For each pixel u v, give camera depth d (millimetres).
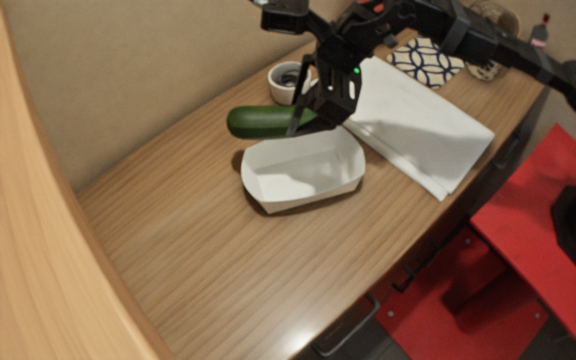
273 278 496
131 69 524
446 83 679
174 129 641
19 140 158
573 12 624
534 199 675
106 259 148
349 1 764
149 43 516
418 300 1297
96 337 109
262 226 537
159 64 556
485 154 588
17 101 175
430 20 339
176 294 487
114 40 469
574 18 631
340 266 500
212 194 568
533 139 965
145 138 636
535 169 713
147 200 567
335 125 433
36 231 130
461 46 331
